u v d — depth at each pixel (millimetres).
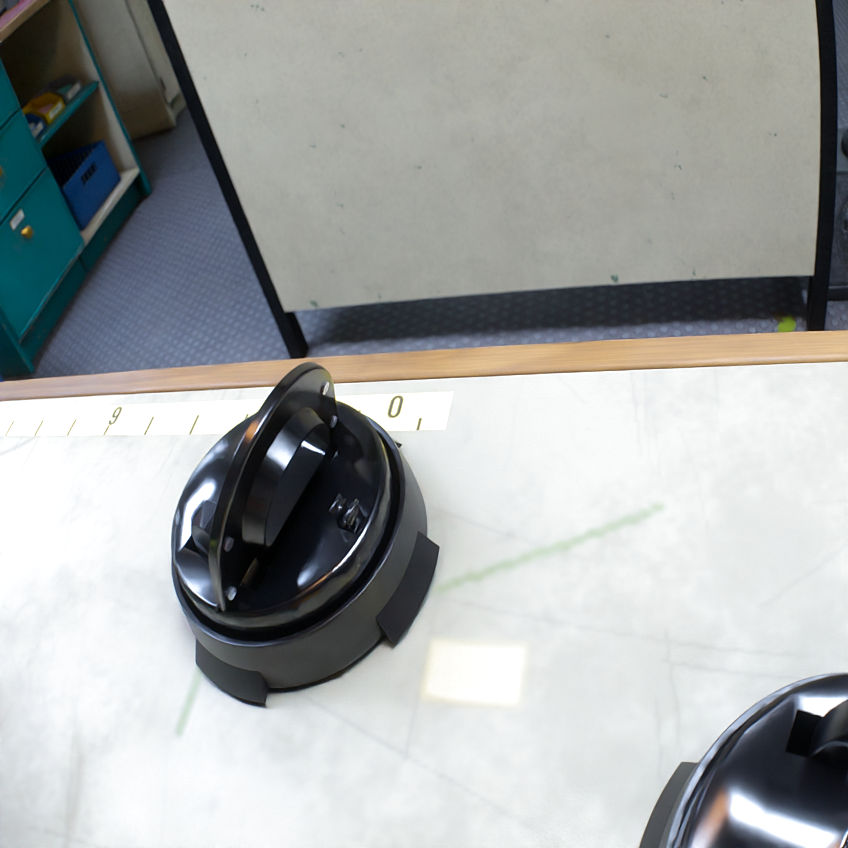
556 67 1198
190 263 2332
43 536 281
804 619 170
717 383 230
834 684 133
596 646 187
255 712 204
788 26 1014
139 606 242
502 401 254
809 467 198
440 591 213
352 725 193
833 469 195
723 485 205
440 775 177
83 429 319
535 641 194
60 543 275
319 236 1566
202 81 1378
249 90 1371
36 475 309
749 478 204
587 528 212
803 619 170
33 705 226
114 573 256
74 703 222
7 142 2066
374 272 1594
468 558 218
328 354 1809
